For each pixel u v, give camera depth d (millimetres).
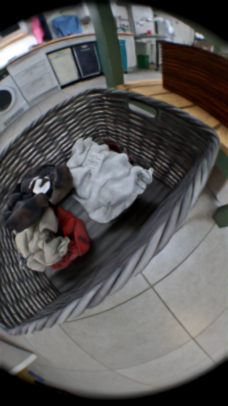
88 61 838
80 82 1157
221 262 229
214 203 308
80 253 276
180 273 259
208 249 262
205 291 207
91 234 341
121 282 76
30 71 572
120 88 306
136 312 236
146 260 79
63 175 196
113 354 153
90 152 256
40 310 168
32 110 997
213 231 278
